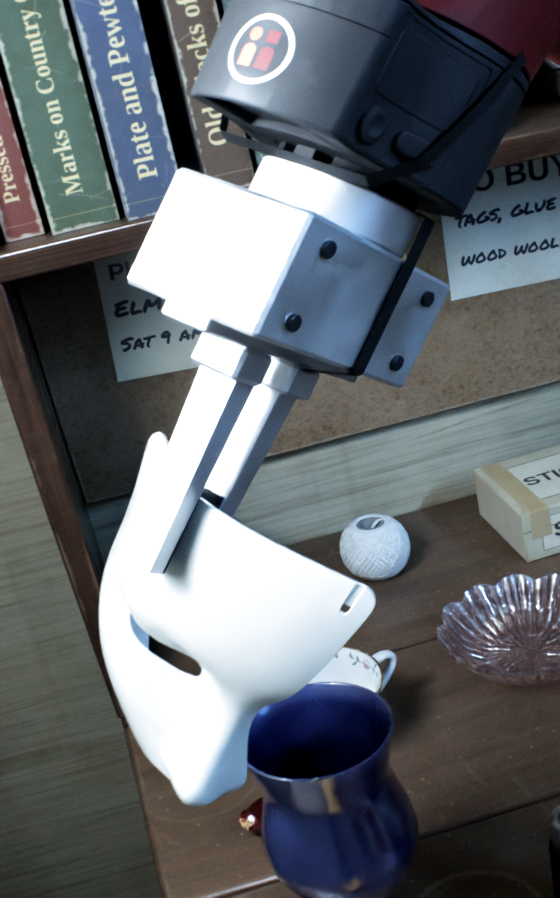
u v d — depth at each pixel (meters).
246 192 0.377
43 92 0.754
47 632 1.123
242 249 0.374
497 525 1.085
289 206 0.368
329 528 1.148
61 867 1.240
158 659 0.465
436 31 0.365
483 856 0.744
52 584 1.104
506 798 0.788
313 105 0.352
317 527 1.144
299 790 0.601
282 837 0.631
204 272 0.380
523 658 0.921
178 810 0.833
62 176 0.778
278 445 1.085
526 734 0.842
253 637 0.415
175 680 0.464
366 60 0.350
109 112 0.759
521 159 0.829
